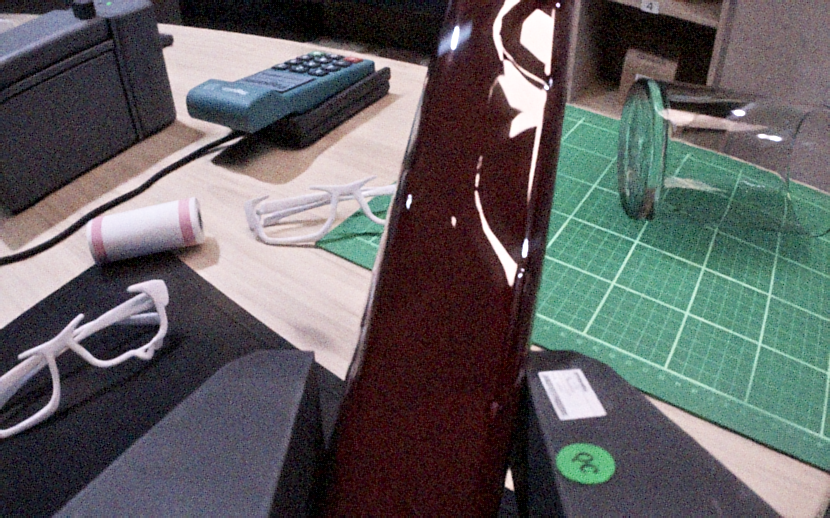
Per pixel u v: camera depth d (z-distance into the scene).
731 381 0.278
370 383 0.088
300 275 0.351
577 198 0.409
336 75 0.488
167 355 0.294
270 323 0.320
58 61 0.393
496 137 0.101
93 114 0.439
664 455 0.072
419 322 0.091
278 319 0.323
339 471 0.085
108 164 0.472
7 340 0.298
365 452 0.084
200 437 0.075
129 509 0.061
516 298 0.091
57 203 0.425
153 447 0.072
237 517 0.062
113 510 0.060
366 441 0.085
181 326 0.311
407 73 0.601
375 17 2.260
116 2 0.453
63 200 0.429
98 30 0.406
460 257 0.094
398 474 0.082
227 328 0.311
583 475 0.069
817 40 1.356
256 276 0.351
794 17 1.362
